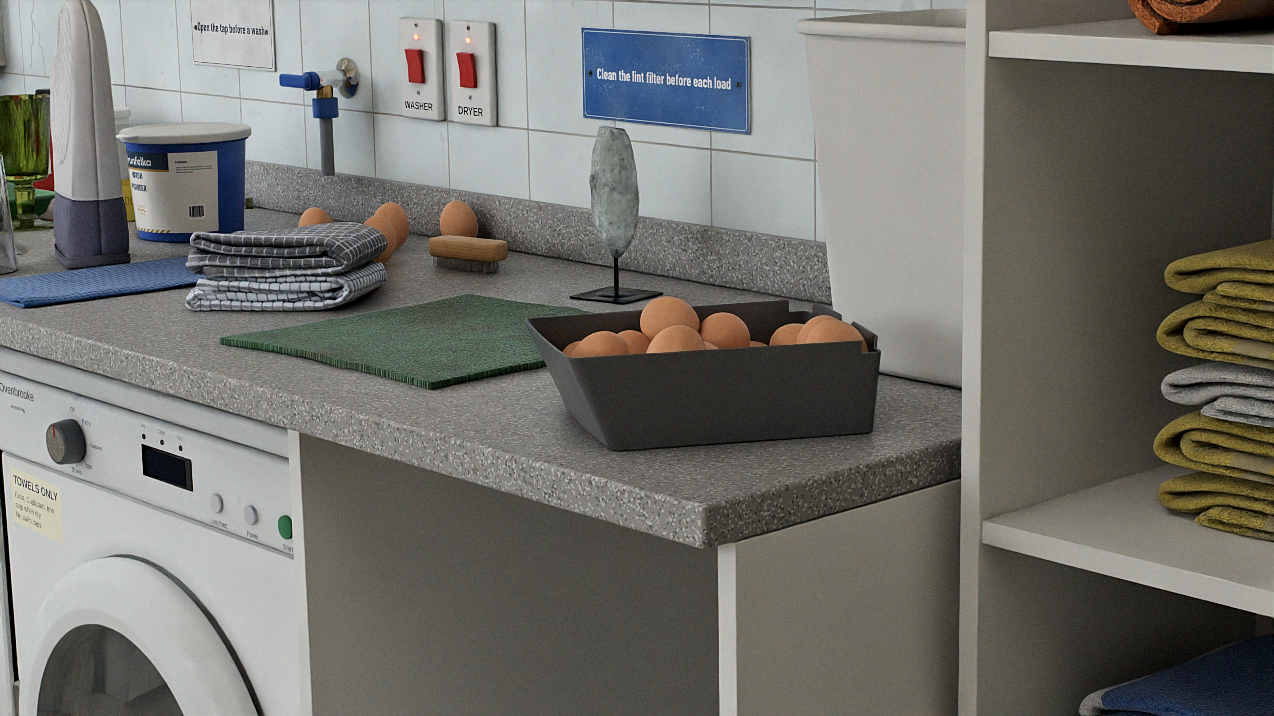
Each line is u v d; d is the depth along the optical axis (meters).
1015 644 1.773
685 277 2.460
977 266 1.686
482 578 2.170
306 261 2.314
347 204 2.905
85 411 2.347
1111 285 1.791
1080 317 1.771
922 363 1.947
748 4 2.353
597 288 2.426
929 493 1.747
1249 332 1.644
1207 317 1.677
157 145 2.746
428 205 2.780
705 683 2.393
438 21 2.728
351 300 2.340
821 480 1.663
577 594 2.255
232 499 2.158
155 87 3.239
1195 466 1.687
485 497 2.159
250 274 2.325
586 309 2.310
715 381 1.742
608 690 2.301
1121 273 1.798
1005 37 1.639
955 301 1.905
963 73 1.845
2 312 2.349
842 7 2.258
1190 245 1.855
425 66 2.752
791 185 2.346
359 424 1.882
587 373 1.718
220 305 2.332
